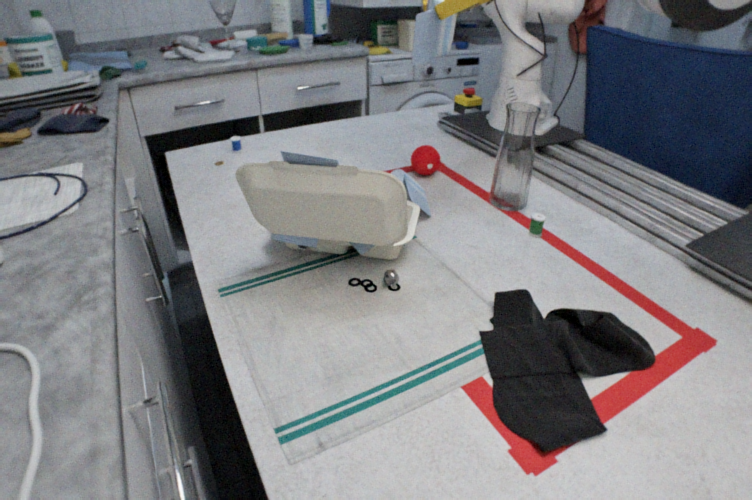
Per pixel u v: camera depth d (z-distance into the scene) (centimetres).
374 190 55.8
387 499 40.0
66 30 162.6
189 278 190.1
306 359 55.1
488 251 75.4
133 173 146.1
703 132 150.3
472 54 197.5
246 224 83.2
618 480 40.5
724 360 53.1
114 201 61.8
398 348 56.7
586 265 71.7
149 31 180.1
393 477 41.9
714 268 67.8
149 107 141.6
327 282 68.2
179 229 201.2
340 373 53.2
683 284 66.9
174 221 207.5
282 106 164.3
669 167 167.7
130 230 74.6
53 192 61.0
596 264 71.9
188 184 98.5
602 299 64.3
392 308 63.2
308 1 175.6
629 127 174.9
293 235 67.2
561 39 229.8
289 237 67.5
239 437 125.6
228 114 156.1
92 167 69.3
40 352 34.9
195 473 50.9
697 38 303.1
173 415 73.1
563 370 52.3
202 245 77.2
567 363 53.1
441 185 96.9
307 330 59.5
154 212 161.3
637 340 56.5
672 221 82.0
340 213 60.3
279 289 66.8
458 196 92.5
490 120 118.6
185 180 100.3
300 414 48.2
